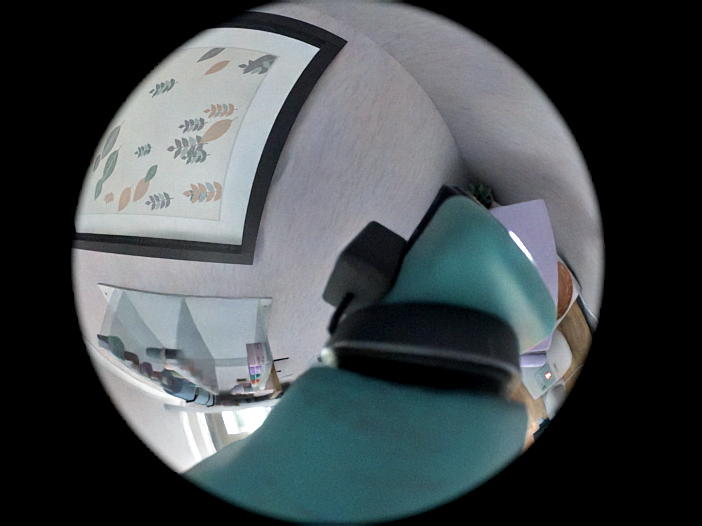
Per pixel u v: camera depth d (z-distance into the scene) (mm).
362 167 196
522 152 81
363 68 90
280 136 108
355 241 55
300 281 293
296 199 188
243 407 610
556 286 58
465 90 71
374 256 52
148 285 128
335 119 136
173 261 143
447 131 193
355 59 78
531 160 74
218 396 798
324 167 175
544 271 79
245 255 173
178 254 122
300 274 281
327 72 87
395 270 50
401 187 249
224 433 1077
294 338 455
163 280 145
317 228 233
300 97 88
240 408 593
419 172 242
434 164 241
